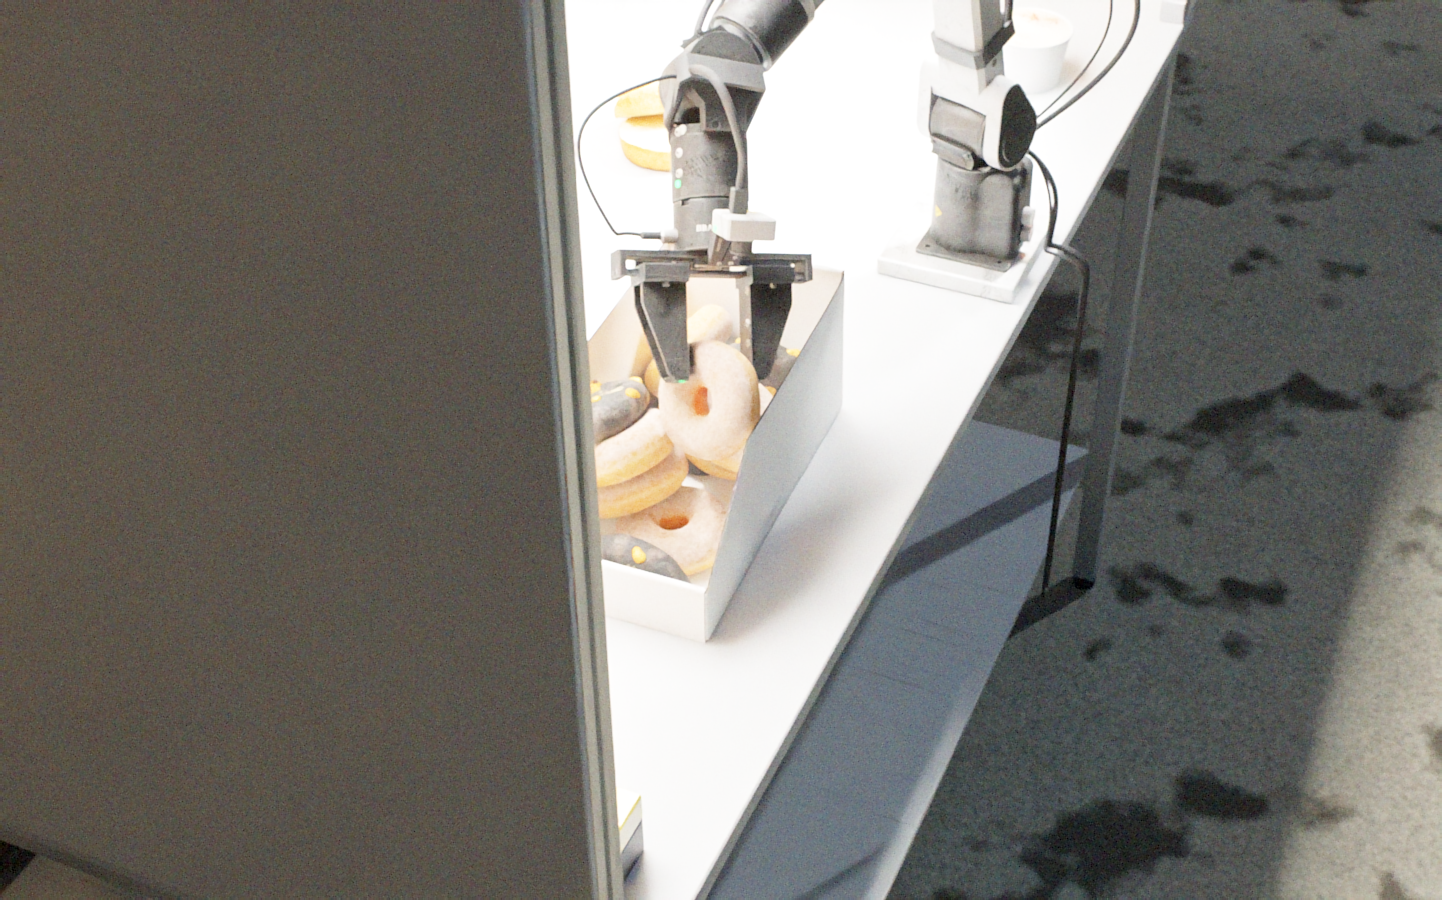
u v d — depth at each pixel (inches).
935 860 94.20
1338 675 103.89
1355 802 96.99
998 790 97.66
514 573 36.35
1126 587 109.31
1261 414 121.68
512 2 28.64
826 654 55.57
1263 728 100.91
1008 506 101.00
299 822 44.77
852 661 92.19
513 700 38.68
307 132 31.87
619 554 56.20
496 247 31.66
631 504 57.46
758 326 55.79
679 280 54.80
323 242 33.23
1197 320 129.68
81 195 35.06
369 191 32.08
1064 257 69.75
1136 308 97.54
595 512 36.26
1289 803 96.95
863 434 63.49
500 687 38.61
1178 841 95.08
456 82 29.96
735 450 55.62
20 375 39.01
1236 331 128.68
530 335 32.52
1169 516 114.07
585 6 87.89
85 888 81.81
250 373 36.06
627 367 61.73
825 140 78.42
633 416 56.88
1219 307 130.87
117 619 42.85
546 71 29.87
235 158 32.90
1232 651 105.32
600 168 76.74
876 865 82.67
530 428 33.85
